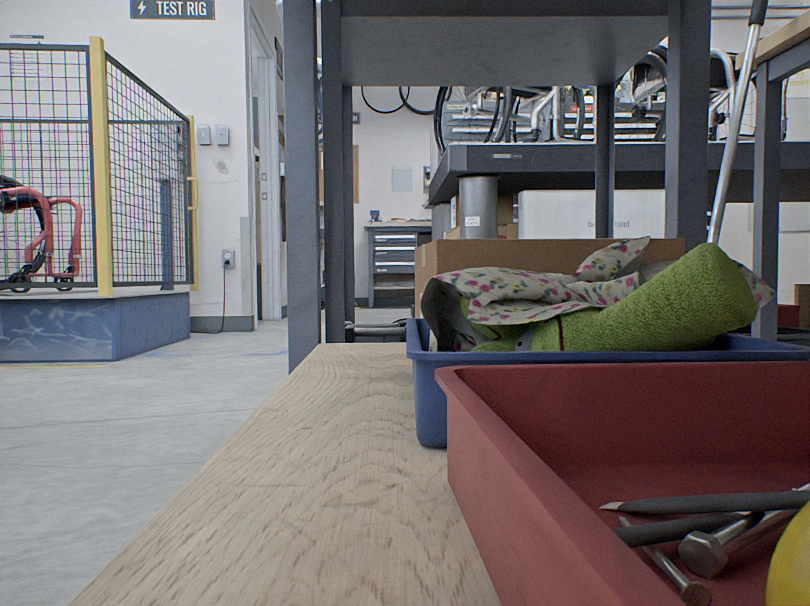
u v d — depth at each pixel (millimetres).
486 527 233
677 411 352
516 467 165
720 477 347
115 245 4198
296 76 1084
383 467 381
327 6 1198
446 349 599
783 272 5168
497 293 483
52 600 724
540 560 163
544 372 346
